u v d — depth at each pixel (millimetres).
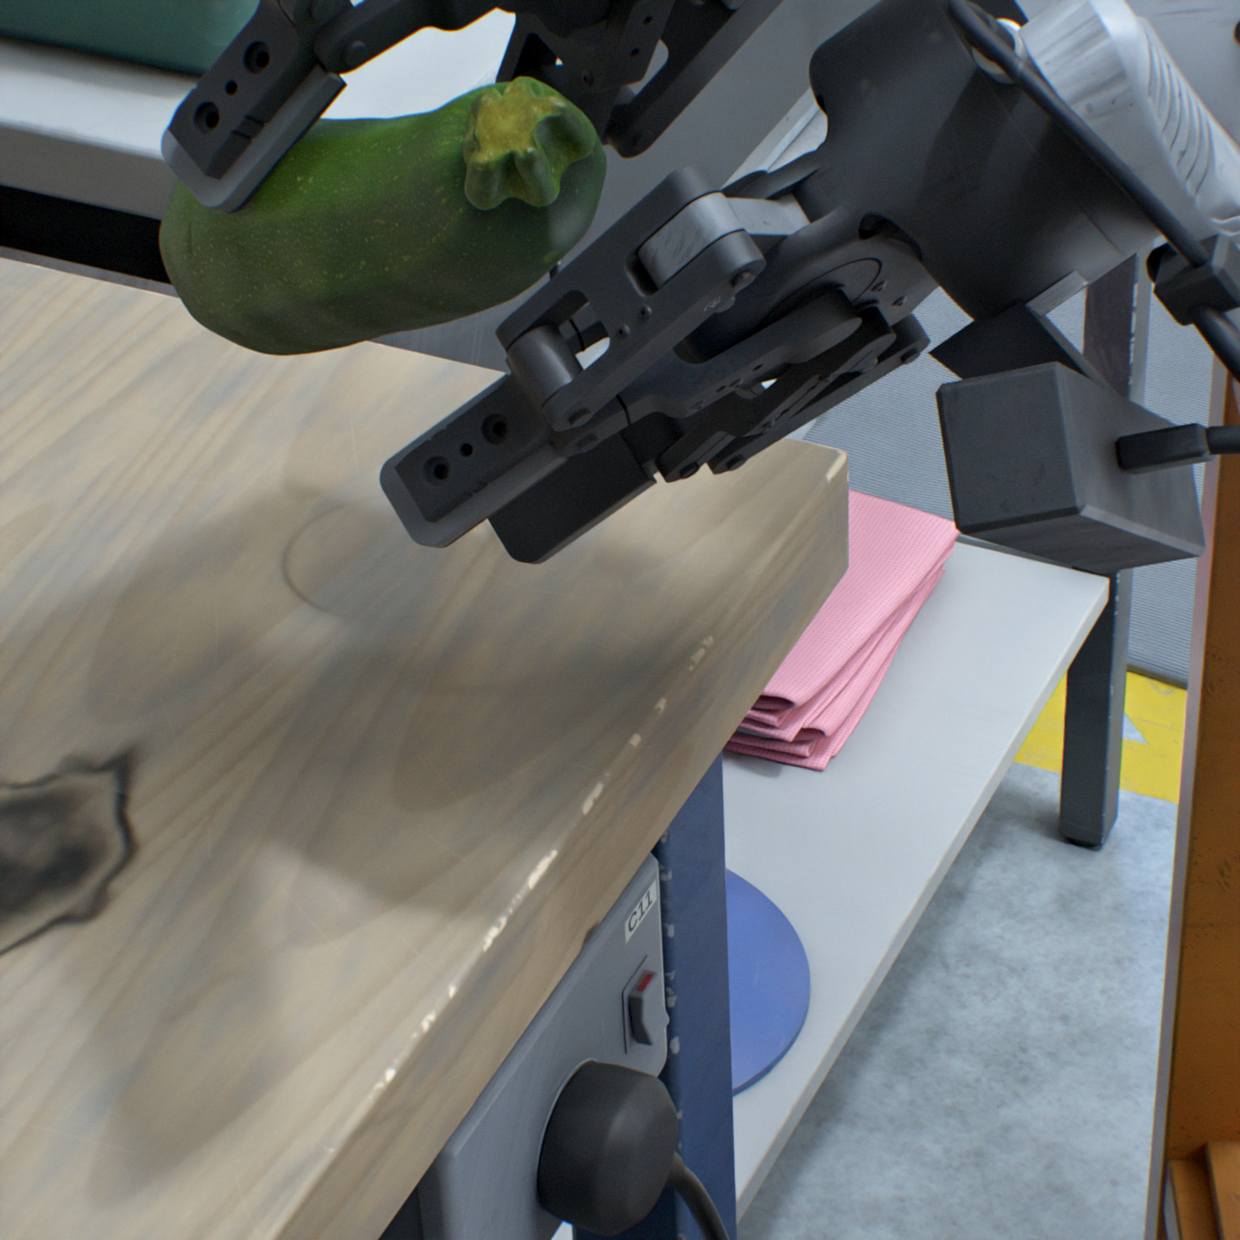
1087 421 651
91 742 799
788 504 866
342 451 893
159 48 1019
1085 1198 1873
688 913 946
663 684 808
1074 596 1958
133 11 1014
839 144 682
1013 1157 1900
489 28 1042
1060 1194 1876
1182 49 663
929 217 678
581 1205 809
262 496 878
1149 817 2129
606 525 861
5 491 884
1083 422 647
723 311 696
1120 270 1846
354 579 847
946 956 2034
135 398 918
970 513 643
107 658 825
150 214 1003
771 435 777
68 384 925
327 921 745
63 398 919
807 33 1292
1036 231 681
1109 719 2037
